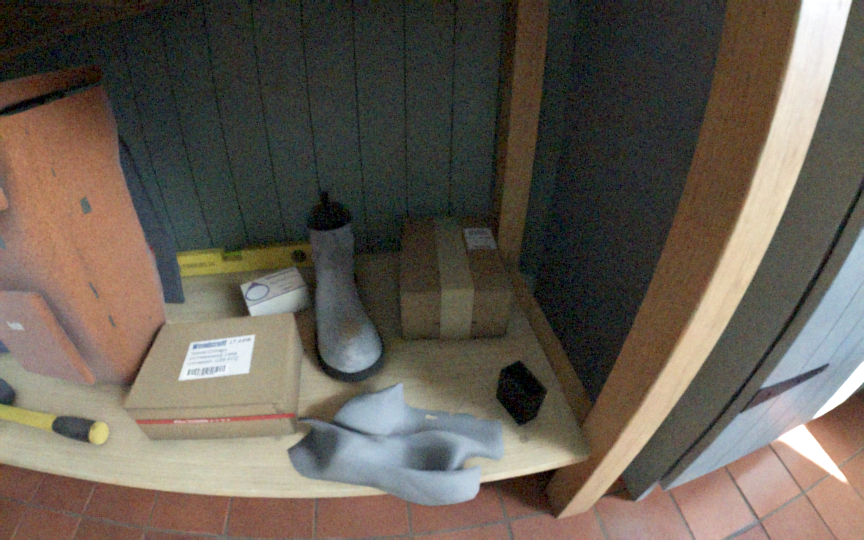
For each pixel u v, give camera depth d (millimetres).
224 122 613
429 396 475
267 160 670
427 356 537
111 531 404
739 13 156
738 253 210
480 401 467
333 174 709
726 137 192
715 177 208
